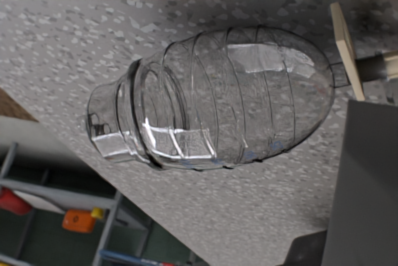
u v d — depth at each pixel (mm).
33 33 190
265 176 254
